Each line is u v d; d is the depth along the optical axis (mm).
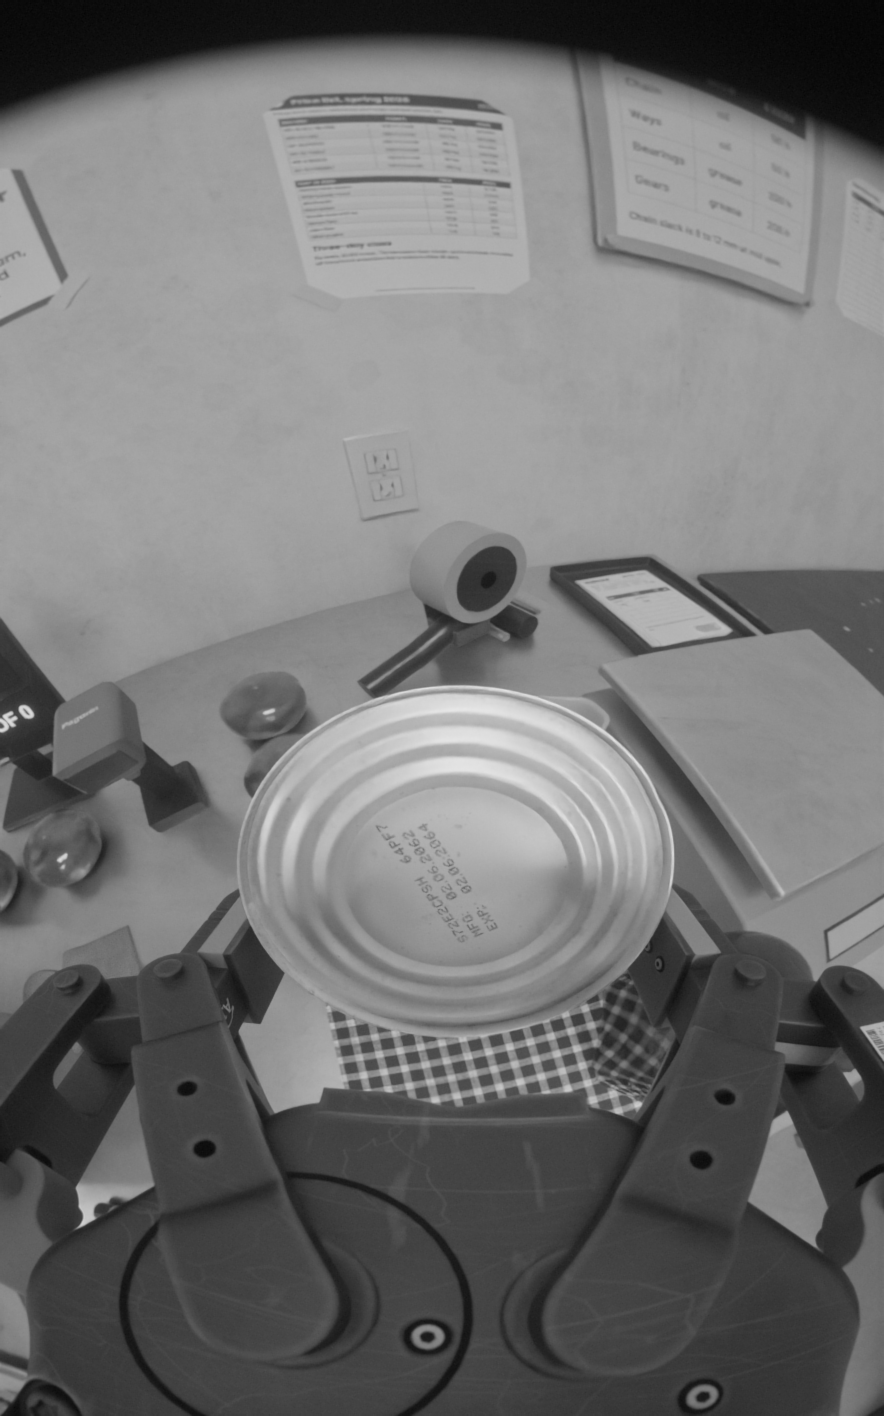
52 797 442
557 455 398
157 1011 61
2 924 385
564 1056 275
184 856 393
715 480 435
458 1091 273
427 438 361
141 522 370
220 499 377
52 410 214
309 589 524
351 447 353
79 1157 51
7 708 339
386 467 384
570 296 190
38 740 378
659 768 292
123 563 408
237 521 408
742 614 533
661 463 411
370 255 142
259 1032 311
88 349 170
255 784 362
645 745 303
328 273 157
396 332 233
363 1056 292
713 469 417
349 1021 306
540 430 363
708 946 68
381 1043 296
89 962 348
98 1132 57
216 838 397
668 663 292
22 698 337
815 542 551
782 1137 795
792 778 235
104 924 370
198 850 394
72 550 367
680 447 385
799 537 541
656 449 390
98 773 285
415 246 134
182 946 351
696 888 276
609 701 326
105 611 456
